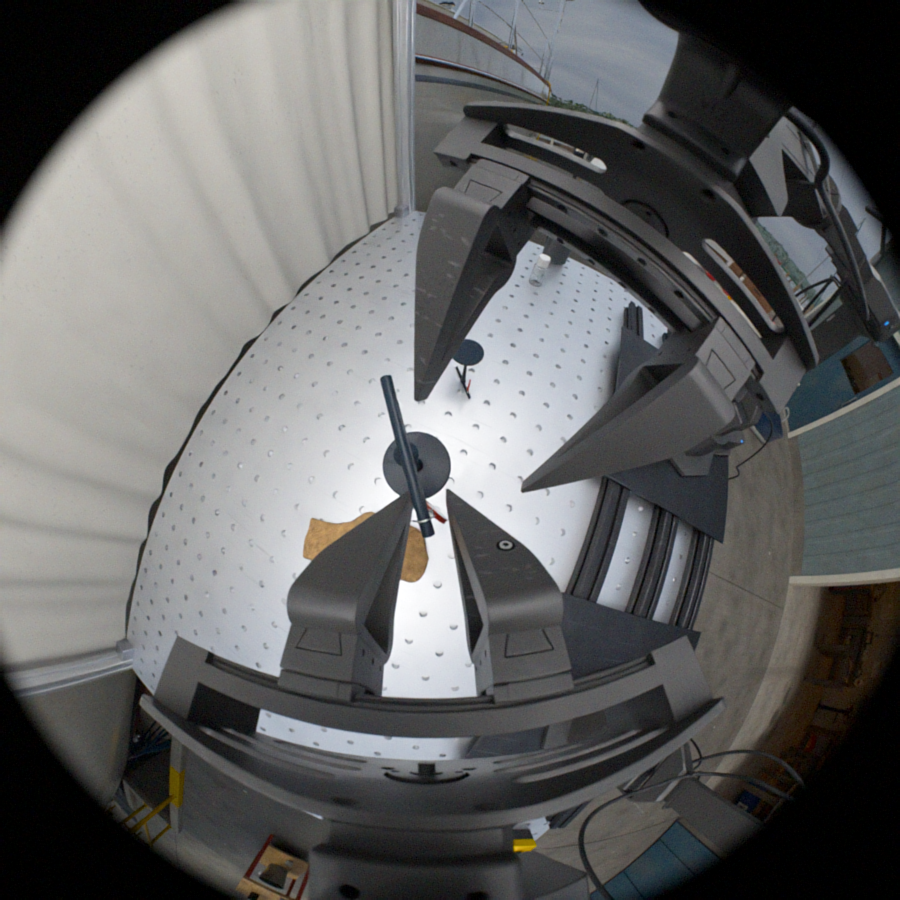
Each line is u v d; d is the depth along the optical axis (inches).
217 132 4.28
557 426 17.07
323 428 16.18
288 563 13.48
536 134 70.50
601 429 3.00
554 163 2.09
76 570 5.46
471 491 15.47
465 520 3.66
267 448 15.55
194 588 12.05
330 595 2.12
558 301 21.12
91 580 6.69
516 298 20.75
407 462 3.92
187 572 12.32
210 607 11.83
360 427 16.32
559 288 21.82
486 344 18.81
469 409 17.07
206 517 13.74
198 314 12.16
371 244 22.78
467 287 3.00
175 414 13.69
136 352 8.78
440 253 2.60
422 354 3.58
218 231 9.77
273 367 17.48
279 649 11.66
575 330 20.06
